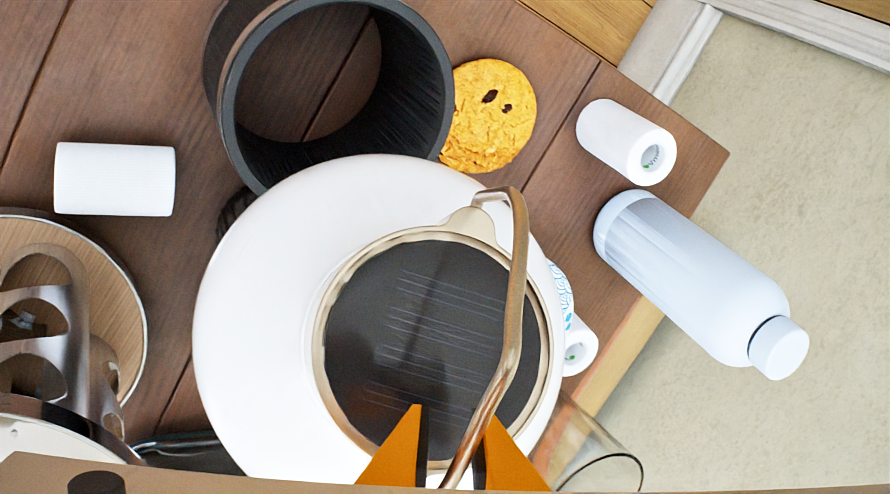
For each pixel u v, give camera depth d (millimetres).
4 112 451
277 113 522
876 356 914
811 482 930
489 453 143
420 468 142
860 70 1060
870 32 1049
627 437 1208
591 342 621
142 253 529
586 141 603
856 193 1011
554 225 651
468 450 141
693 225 601
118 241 519
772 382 1031
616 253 632
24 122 458
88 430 327
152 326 557
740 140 1215
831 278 1006
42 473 77
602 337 732
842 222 1017
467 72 547
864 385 915
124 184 459
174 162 475
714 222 1209
